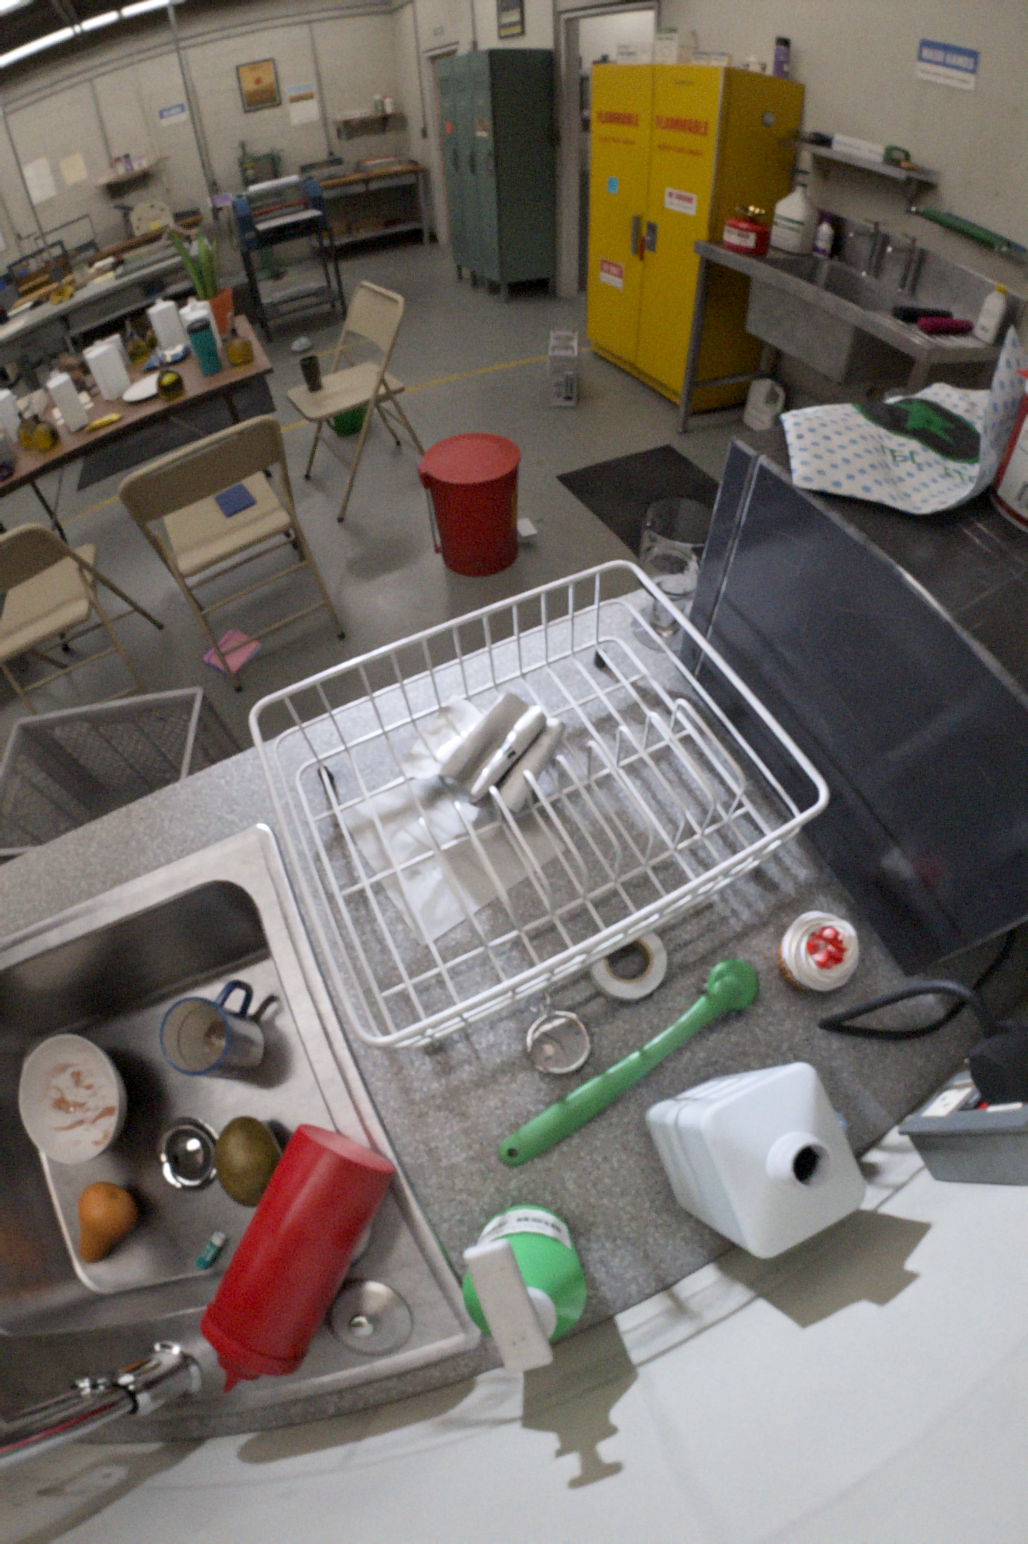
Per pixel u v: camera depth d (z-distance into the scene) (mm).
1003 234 1194
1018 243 1167
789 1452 111
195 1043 574
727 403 2709
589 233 2527
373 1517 136
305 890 399
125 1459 195
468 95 2618
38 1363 254
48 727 1338
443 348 3249
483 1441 202
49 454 1448
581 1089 411
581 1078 433
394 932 505
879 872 436
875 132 1330
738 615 492
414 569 2100
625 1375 232
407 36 3283
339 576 2101
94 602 1490
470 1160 400
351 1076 434
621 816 558
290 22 2969
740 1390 170
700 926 496
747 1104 267
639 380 2916
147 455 2783
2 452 1413
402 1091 431
